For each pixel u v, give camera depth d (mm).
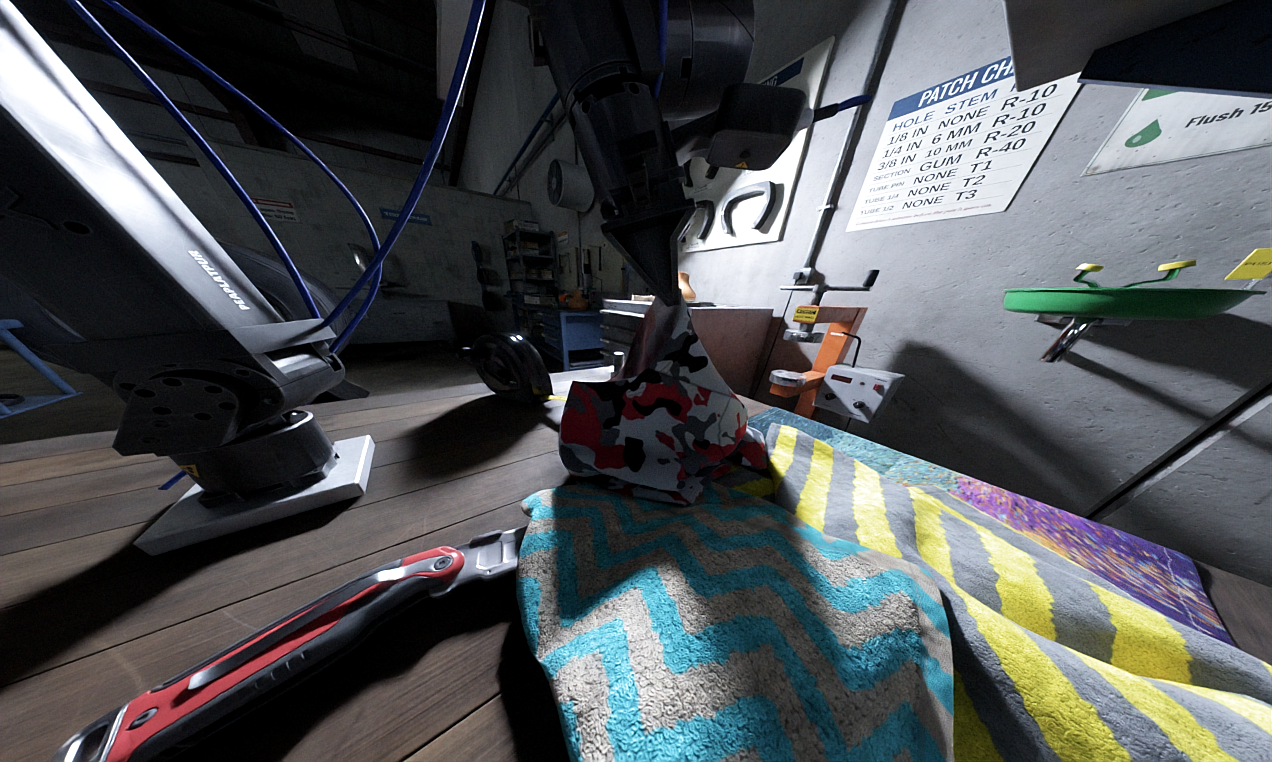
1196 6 132
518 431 314
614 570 141
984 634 113
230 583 146
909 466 272
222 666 103
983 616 118
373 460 252
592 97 147
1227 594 162
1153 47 144
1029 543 181
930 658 109
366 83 7097
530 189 3899
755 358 1529
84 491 204
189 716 92
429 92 7386
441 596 136
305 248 3077
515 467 250
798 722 85
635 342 261
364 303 214
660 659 93
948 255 920
